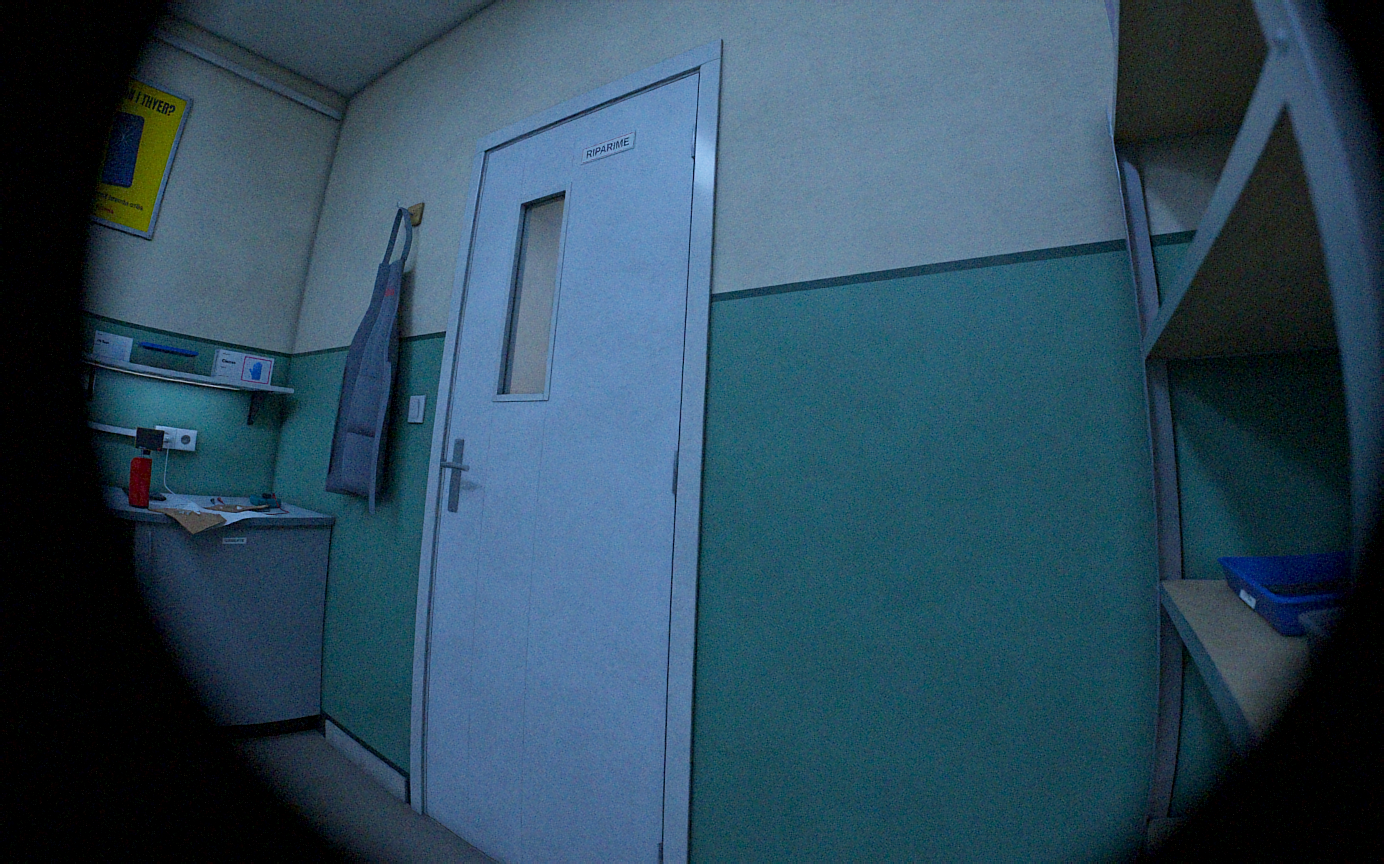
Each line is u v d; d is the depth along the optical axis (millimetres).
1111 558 810
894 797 881
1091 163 940
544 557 1381
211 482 2085
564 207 1611
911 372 1026
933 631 915
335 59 2415
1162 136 869
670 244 1383
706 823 1030
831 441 1075
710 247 1304
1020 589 865
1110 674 774
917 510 971
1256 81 707
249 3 2008
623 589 1243
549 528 1392
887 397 1039
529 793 1259
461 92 2084
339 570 1872
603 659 1232
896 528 983
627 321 1402
